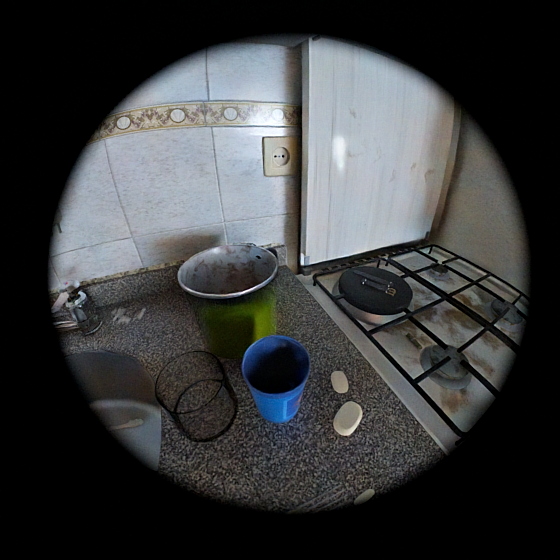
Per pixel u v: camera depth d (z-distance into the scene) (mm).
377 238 655
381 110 460
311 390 299
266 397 207
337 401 285
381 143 503
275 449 233
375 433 246
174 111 341
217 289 413
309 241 554
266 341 259
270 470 214
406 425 252
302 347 247
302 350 247
